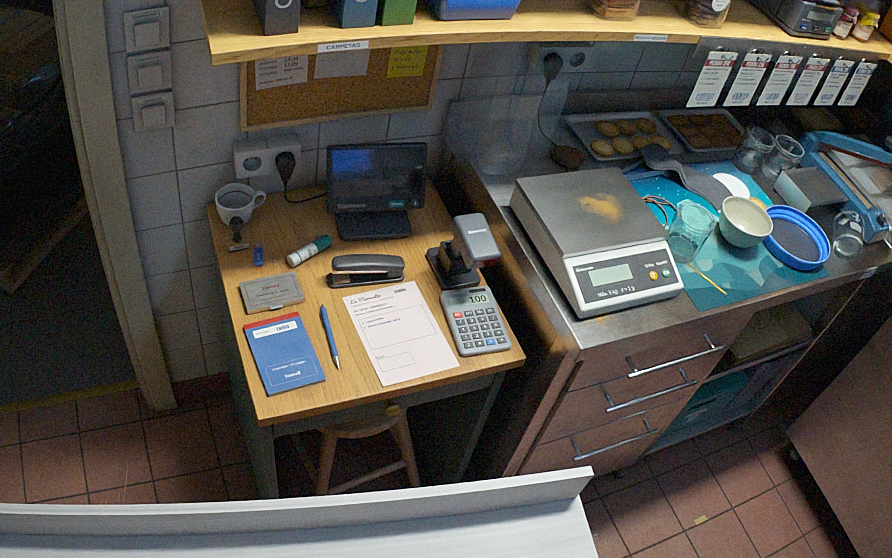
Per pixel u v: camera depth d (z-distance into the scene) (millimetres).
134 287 1509
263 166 1376
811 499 2108
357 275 1371
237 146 1337
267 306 1276
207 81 1214
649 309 1271
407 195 1432
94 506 792
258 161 1381
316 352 1248
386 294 1363
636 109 1708
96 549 826
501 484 938
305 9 1006
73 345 1978
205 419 1927
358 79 1336
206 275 1600
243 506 845
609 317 1240
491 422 1627
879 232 1534
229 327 1474
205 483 1800
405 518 953
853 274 1481
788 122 1871
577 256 1235
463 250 1290
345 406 1210
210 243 1530
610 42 1523
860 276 1514
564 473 965
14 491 1627
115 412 1871
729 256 1413
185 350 1774
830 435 1910
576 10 1165
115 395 1906
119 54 1087
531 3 1148
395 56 1326
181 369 1827
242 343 1228
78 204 2295
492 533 971
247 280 1322
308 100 1328
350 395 1204
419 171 1416
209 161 1358
